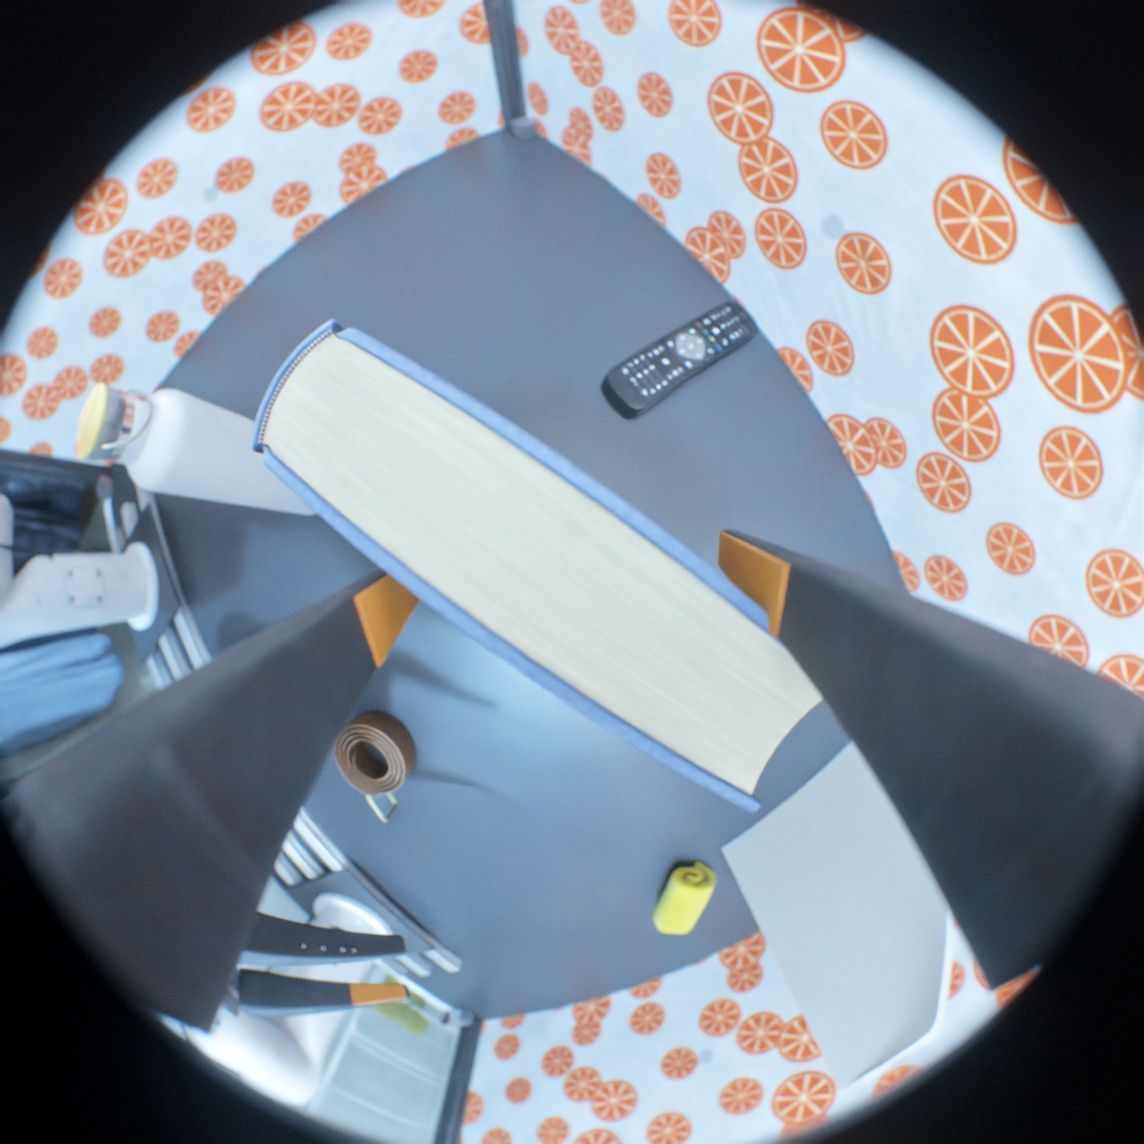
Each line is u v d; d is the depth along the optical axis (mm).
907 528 309
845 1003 116
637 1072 220
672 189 274
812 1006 132
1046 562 151
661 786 364
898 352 207
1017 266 71
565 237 340
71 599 195
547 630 77
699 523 353
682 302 343
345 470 75
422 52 146
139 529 331
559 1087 221
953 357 161
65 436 226
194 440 165
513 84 239
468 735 363
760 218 226
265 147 168
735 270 305
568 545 76
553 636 77
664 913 326
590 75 183
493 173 334
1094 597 107
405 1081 464
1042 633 170
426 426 74
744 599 73
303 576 358
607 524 75
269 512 355
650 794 364
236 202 211
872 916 169
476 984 384
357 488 75
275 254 330
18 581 122
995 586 217
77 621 208
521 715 362
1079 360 65
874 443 295
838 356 271
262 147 165
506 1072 262
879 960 130
